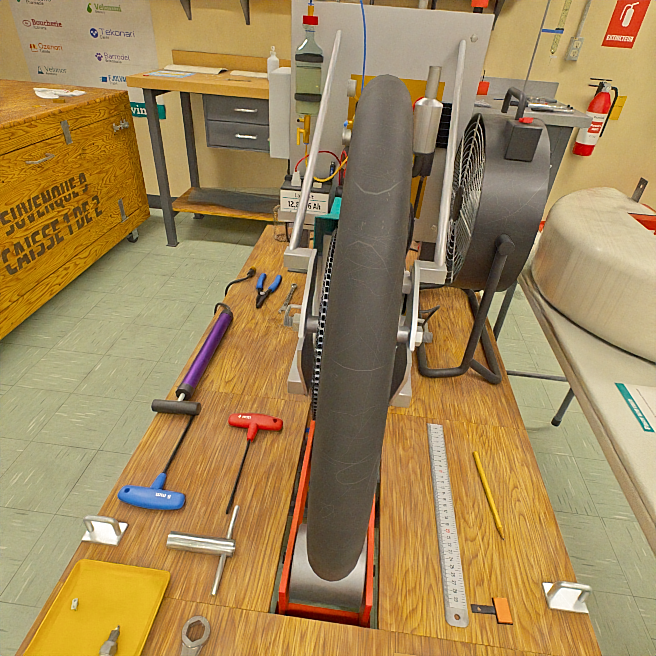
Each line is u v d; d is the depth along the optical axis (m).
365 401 0.243
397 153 0.265
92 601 0.512
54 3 2.467
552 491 1.410
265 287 1.125
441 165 1.017
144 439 0.710
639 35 2.275
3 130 1.562
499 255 0.705
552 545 0.608
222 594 0.530
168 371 1.751
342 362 0.241
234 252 2.642
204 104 2.155
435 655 0.493
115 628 0.481
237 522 0.606
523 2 2.249
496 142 0.696
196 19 2.443
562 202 0.955
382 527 0.613
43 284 1.850
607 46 2.316
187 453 0.693
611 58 2.344
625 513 1.362
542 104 2.093
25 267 1.739
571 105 2.488
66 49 2.595
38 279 1.818
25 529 1.200
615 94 2.376
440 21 0.862
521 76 2.434
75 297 2.137
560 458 1.521
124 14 2.461
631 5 2.210
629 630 1.093
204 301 2.183
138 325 1.986
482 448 0.740
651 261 0.731
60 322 1.967
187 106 2.613
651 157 2.597
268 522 0.609
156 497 0.609
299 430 0.746
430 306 1.101
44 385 1.645
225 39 2.484
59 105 1.878
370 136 0.270
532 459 0.728
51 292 1.904
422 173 0.798
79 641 0.480
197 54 2.517
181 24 2.465
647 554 1.257
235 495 0.639
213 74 2.360
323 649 0.491
